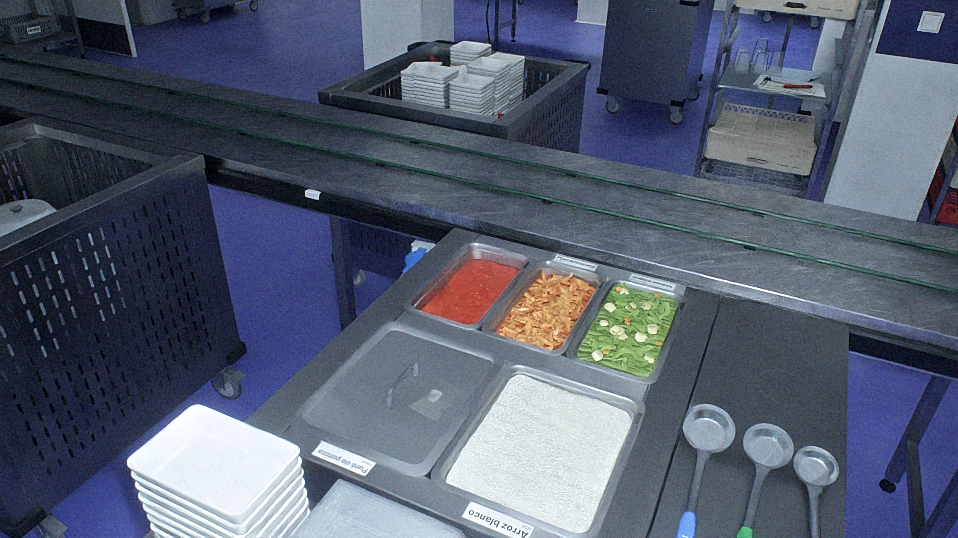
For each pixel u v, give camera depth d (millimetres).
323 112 2409
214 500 812
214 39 6836
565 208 1816
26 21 5718
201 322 2183
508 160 2060
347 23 7565
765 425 1094
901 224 1792
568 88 2786
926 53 2893
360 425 1123
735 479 1045
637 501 1005
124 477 2128
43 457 1859
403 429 1118
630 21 4737
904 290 1516
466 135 2252
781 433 1086
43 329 1676
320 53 6461
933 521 1633
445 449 1080
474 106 2480
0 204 2234
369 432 1110
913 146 3084
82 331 1782
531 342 1341
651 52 4776
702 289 1554
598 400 1210
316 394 1176
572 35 7349
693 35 4609
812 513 974
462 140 2213
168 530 851
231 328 2323
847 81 4562
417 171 1975
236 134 2210
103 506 2032
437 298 1499
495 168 2028
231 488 828
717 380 1241
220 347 2295
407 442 1094
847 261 1619
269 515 811
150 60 6143
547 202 1835
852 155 3215
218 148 2107
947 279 1561
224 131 2231
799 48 7180
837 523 978
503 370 1245
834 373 1266
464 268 1606
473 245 1636
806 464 1059
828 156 4587
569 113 2898
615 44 4857
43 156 2244
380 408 1158
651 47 4759
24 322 1625
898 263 1617
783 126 3445
